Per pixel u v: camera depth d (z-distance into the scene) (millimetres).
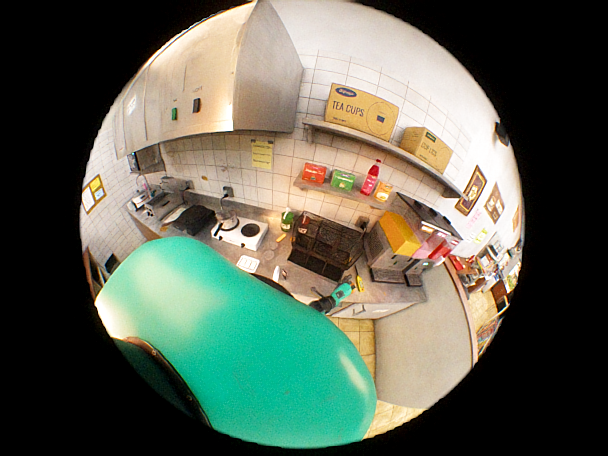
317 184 706
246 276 61
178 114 174
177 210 974
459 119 275
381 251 769
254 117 267
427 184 688
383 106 359
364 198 681
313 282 736
